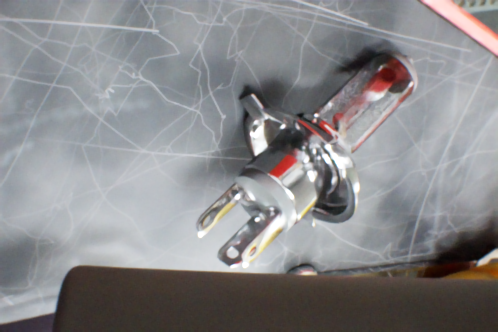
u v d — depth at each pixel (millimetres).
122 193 272
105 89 247
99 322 56
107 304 57
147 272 61
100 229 276
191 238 302
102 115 251
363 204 347
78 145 252
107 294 58
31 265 268
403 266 387
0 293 267
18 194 250
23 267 266
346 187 275
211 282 60
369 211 352
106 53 240
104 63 242
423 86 327
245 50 268
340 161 260
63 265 275
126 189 272
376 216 357
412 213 371
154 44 248
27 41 224
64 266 276
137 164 269
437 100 336
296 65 284
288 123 265
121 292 58
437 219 385
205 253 310
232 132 284
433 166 360
